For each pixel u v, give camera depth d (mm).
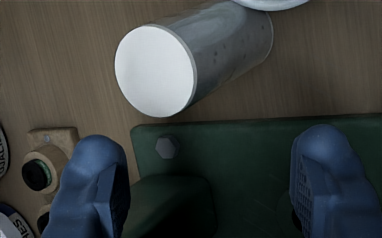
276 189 394
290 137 375
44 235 196
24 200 568
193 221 398
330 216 198
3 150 543
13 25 493
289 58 373
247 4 351
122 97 458
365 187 202
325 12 351
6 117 539
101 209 207
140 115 455
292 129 373
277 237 408
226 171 411
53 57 482
